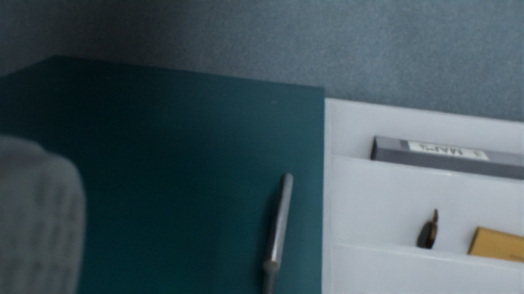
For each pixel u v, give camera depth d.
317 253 0.518
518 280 0.615
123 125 0.791
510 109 1.173
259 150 0.752
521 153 1.100
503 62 1.146
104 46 1.223
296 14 1.160
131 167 0.658
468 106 1.181
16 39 1.239
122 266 0.468
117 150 0.703
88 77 1.010
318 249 0.525
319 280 0.477
